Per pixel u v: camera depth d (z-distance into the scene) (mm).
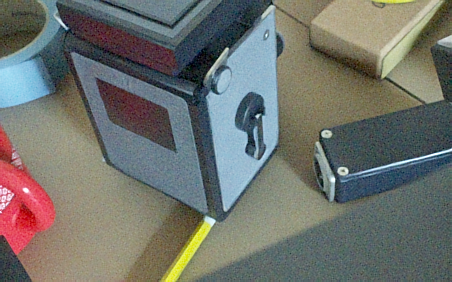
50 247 371
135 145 343
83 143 421
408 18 430
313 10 487
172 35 264
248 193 382
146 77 289
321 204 371
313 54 455
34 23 498
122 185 395
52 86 452
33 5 479
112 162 379
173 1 278
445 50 112
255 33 302
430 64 437
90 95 332
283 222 366
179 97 281
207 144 304
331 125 410
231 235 364
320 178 379
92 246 368
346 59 438
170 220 375
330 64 446
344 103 421
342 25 432
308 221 365
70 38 308
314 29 441
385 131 363
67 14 288
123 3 280
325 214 367
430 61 439
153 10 275
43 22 490
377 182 359
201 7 275
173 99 286
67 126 433
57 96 453
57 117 439
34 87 446
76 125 433
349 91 428
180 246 362
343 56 438
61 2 286
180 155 321
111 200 389
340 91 429
